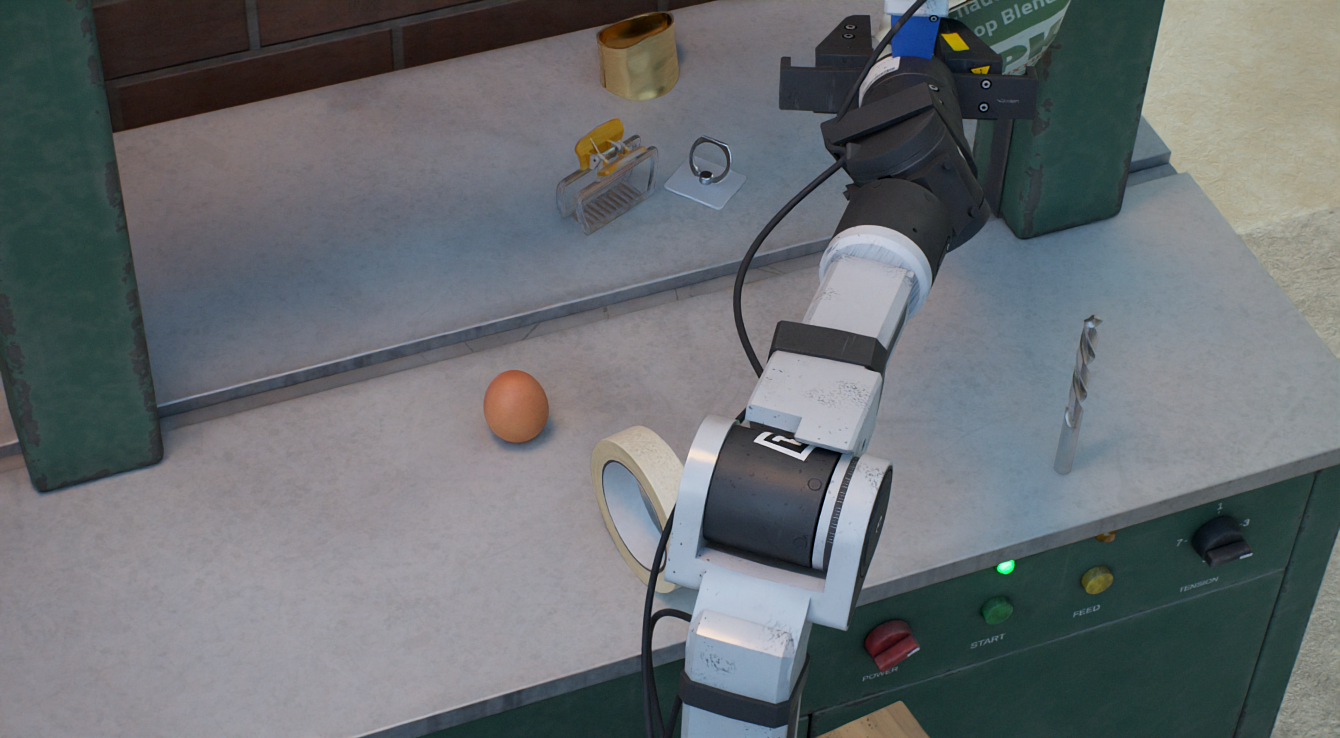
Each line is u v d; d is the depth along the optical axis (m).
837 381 1.268
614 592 1.739
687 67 2.122
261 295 1.921
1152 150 2.072
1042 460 1.836
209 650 1.692
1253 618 2.018
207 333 1.892
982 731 1.980
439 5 2.208
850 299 1.322
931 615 1.842
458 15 2.223
